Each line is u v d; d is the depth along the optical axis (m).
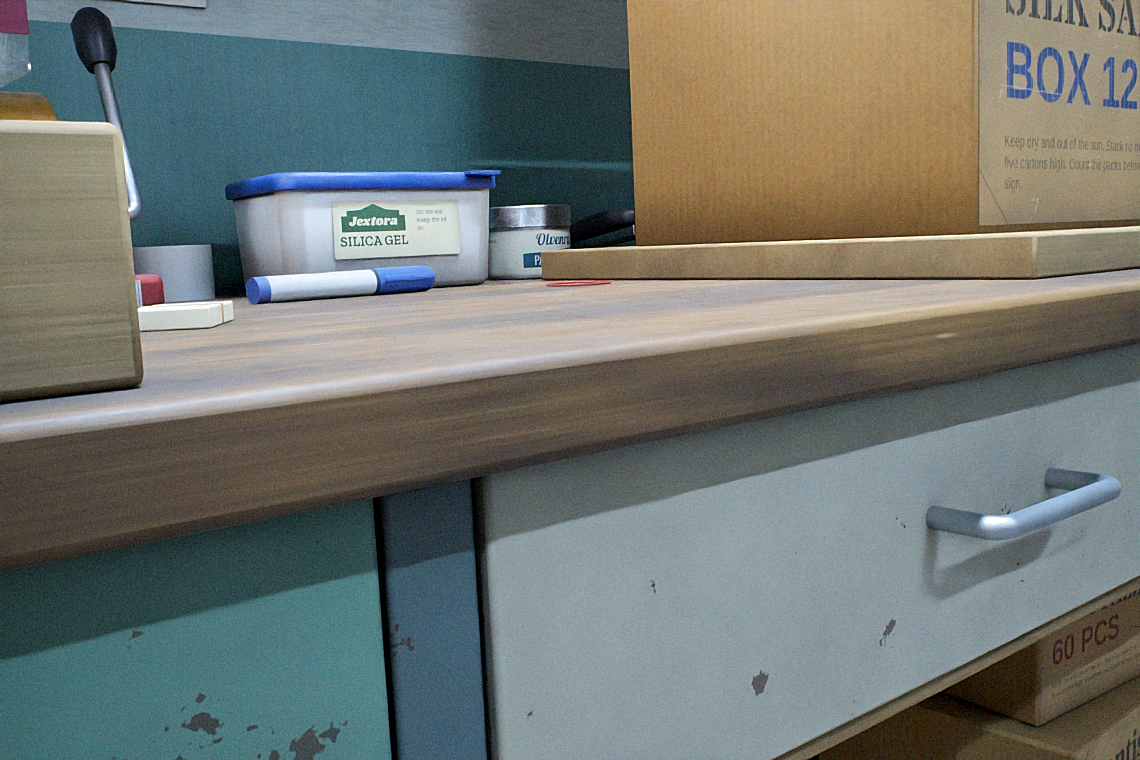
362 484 0.260
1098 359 0.552
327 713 0.292
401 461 0.266
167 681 0.264
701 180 0.809
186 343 0.388
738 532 0.390
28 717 0.244
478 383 0.278
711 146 0.798
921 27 0.652
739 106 0.772
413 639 0.309
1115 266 0.621
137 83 0.852
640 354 0.313
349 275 0.719
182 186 0.880
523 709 0.334
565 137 1.121
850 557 0.432
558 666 0.341
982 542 0.494
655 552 0.364
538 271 0.931
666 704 0.373
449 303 0.586
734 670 0.394
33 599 0.243
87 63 0.725
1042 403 0.519
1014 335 0.441
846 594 0.433
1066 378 0.533
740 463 0.388
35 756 0.246
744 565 0.393
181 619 0.265
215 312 0.476
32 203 0.237
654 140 0.844
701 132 0.804
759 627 0.401
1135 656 1.116
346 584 0.292
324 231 0.762
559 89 1.112
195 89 0.881
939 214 0.657
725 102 0.782
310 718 0.289
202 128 0.887
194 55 0.878
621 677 0.359
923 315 0.401
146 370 0.297
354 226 0.773
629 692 0.362
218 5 0.887
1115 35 0.726
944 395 0.466
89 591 0.251
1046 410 0.522
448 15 1.024
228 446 0.238
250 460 0.242
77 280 0.244
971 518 0.449
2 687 0.240
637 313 0.439
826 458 0.418
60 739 0.249
